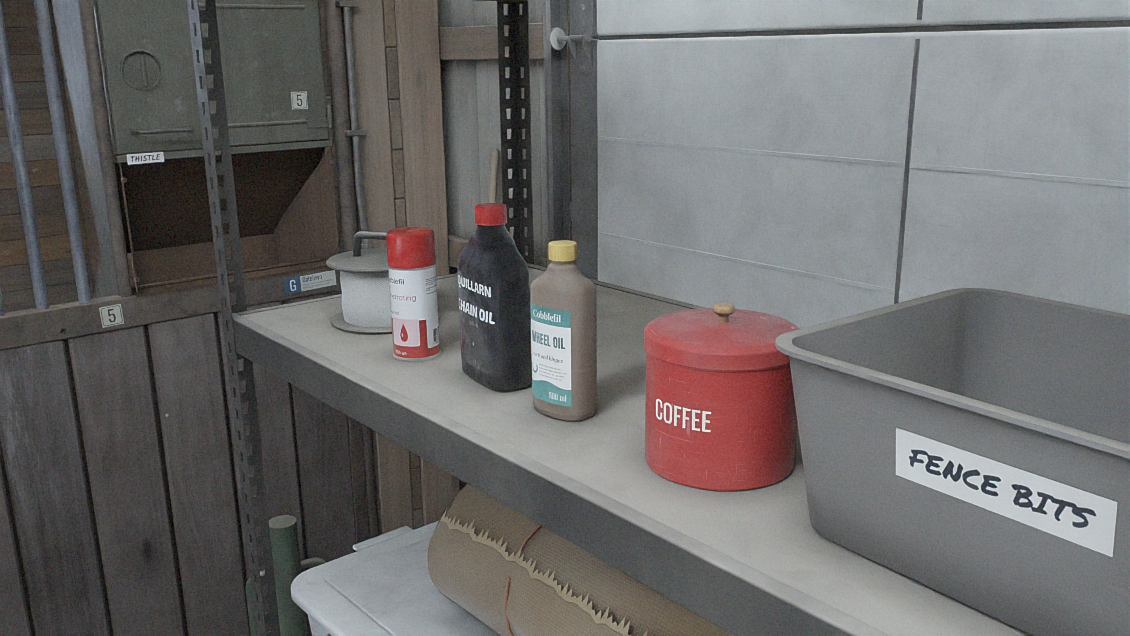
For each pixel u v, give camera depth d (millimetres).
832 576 774
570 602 1303
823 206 1649
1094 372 891
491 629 1545
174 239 2657
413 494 3042
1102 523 619
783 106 1675
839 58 1574
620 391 1199
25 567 2350
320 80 2579
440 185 2880
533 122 2585
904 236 1541
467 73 2776
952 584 731
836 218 1633
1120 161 1279
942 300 947
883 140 1539
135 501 2487
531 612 1351
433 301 1323
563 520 945
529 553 1395
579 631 1281
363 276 1454
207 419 2567
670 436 934
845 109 1582
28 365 2261
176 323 2464
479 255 1186
